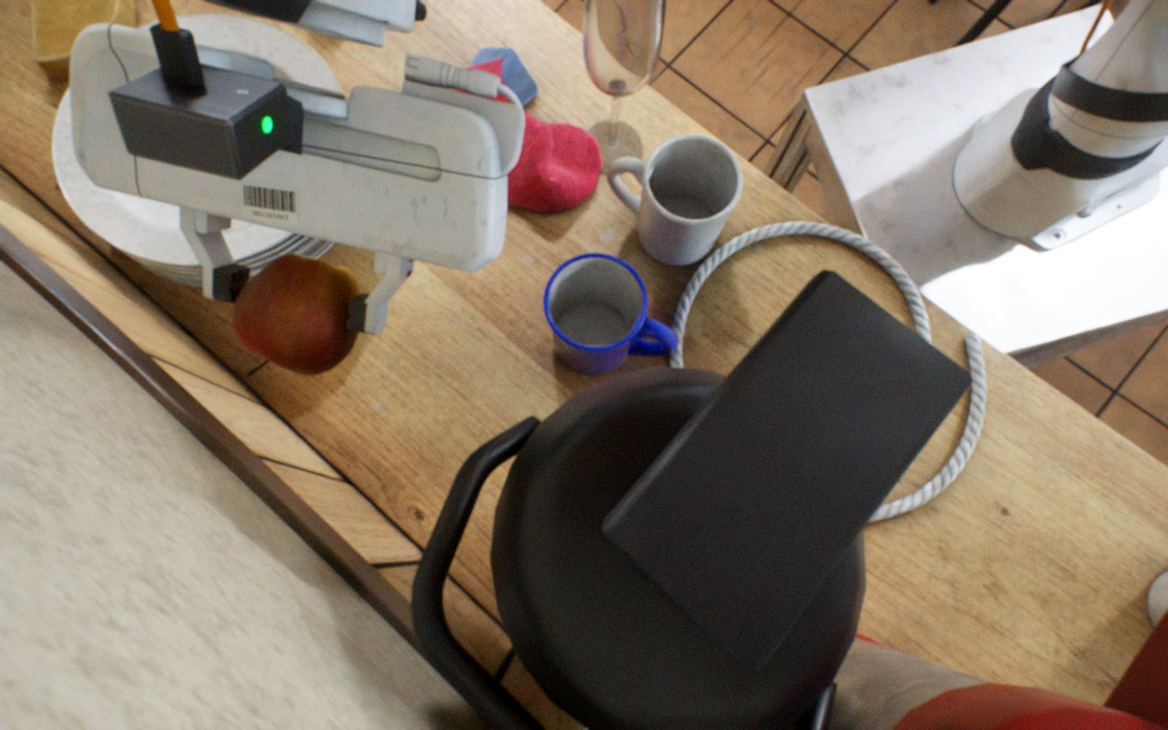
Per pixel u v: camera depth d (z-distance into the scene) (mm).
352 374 610
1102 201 836
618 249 642
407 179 329
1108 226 850
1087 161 719
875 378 222
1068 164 731
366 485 588
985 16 1618
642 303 533
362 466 591
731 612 199
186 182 340
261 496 348
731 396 217
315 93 323
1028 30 913
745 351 620
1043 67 901
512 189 639
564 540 251
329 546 345
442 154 324
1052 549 583
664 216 552
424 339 619
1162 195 860
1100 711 275
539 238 644
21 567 163
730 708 241
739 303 631
